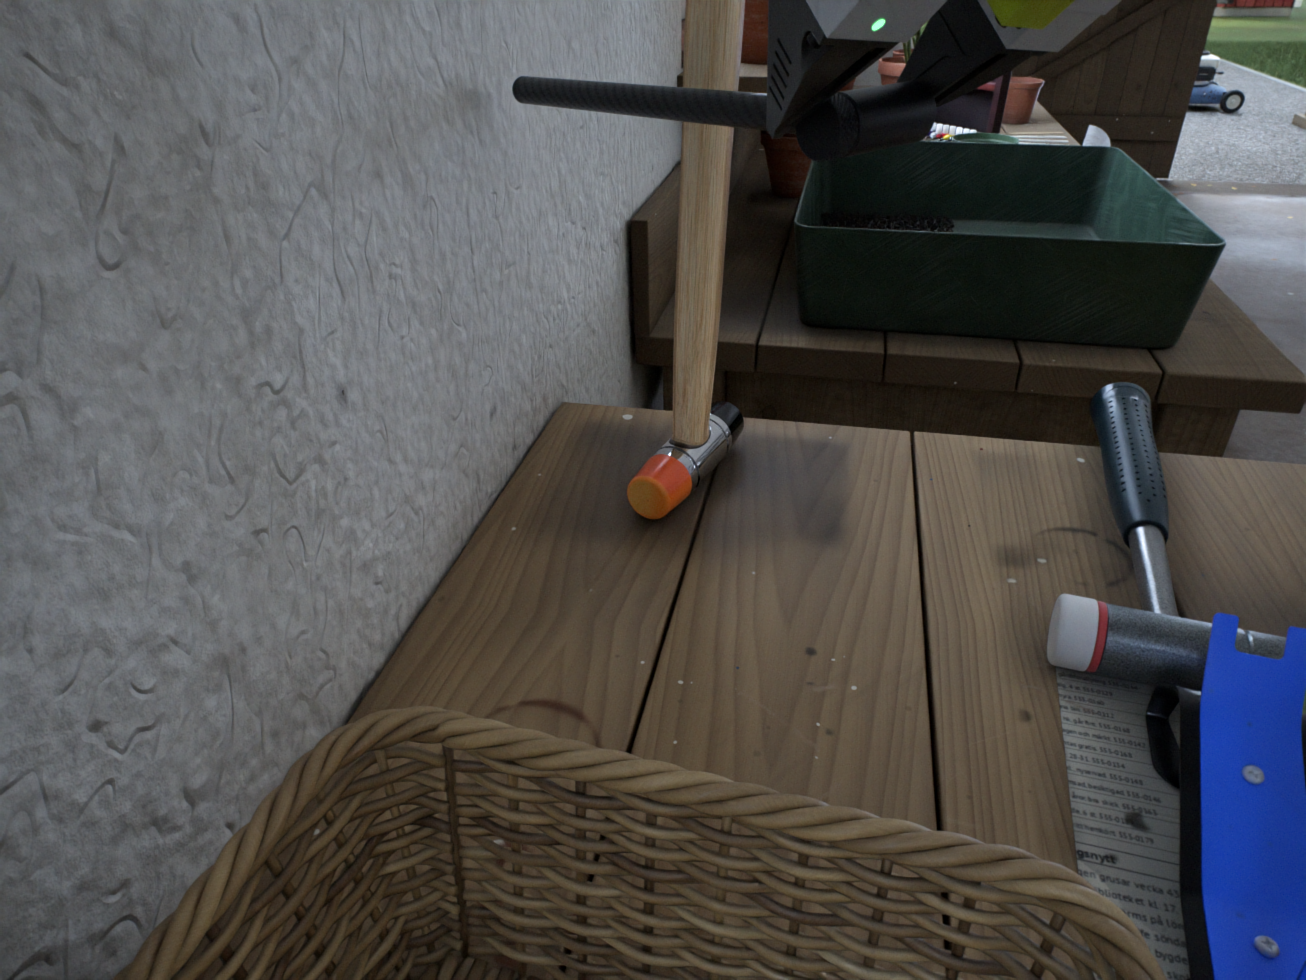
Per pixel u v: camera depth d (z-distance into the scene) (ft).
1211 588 1.626
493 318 1.835
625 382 3.064
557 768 0.855
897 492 1.919
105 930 0.938
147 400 0.926
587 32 2.266
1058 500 1.883
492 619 1.574
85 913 0.909
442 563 1.703
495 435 1.911
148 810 0.985
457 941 1.026
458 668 1.469
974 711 1.374
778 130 1.096
